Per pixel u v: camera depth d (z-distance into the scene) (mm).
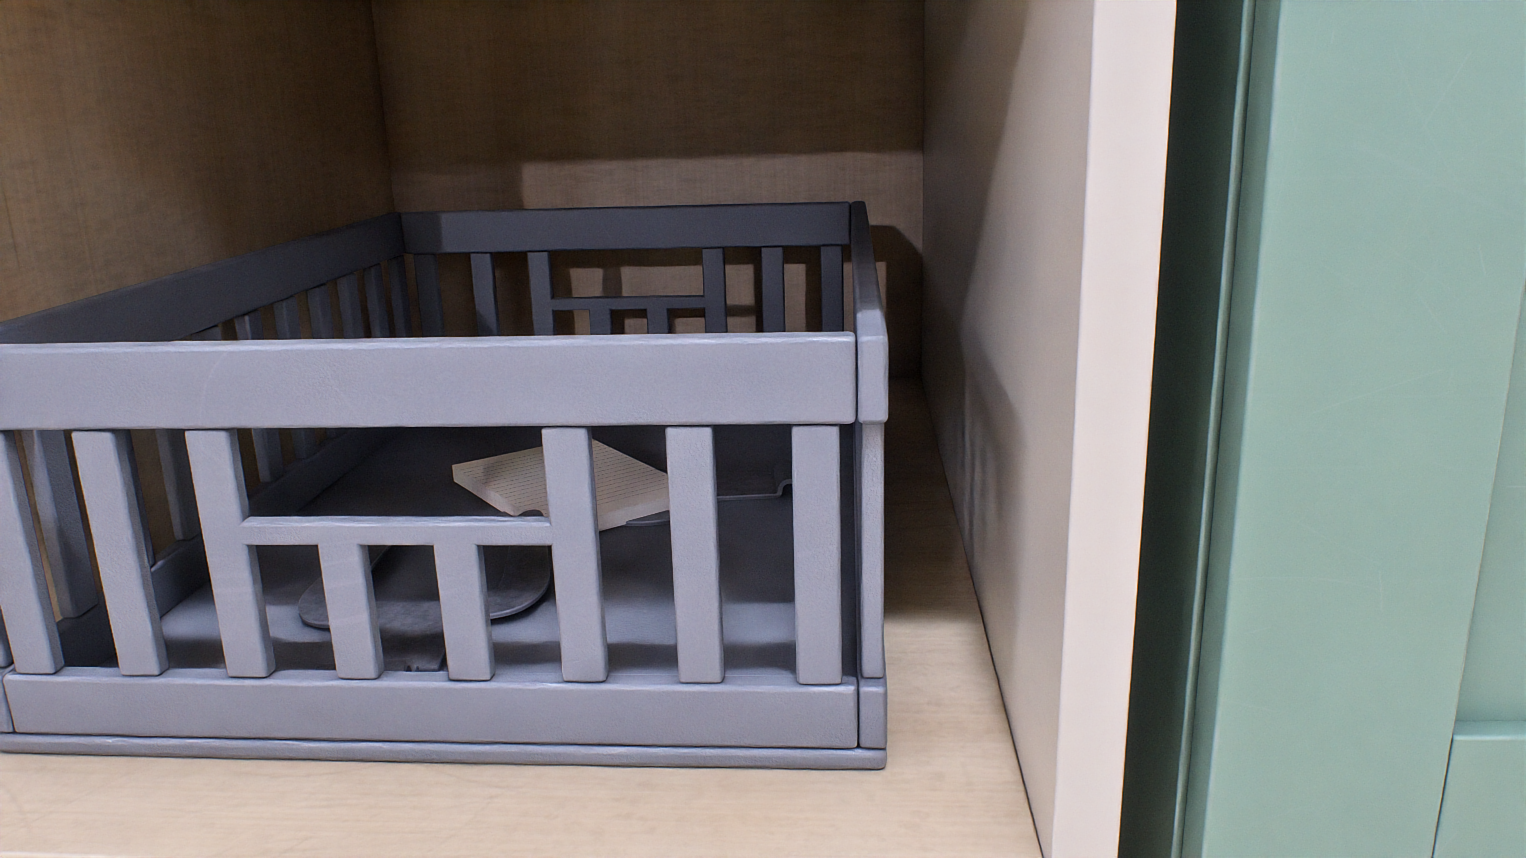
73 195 488
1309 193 254
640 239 710
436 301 732
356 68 774
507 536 347
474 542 348
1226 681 288
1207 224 291
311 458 598
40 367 341
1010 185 376
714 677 355
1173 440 323
